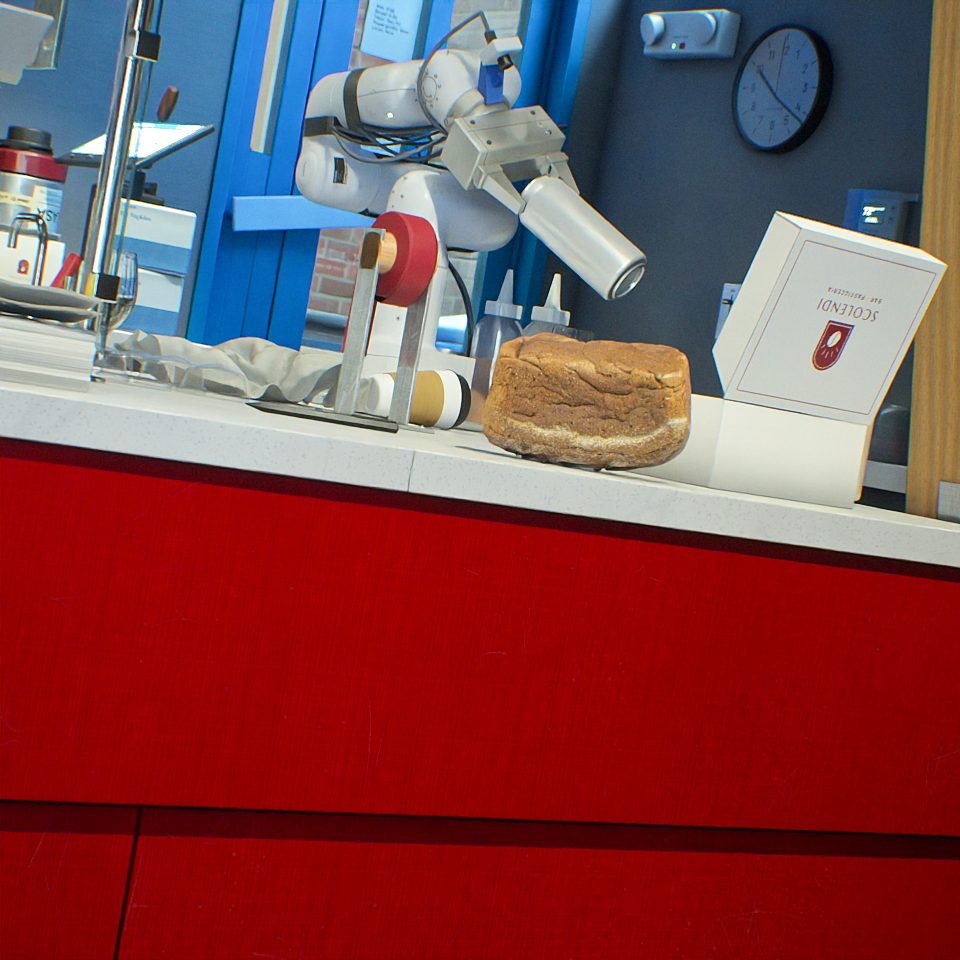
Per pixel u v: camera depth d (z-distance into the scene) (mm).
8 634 1553
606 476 1860
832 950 2059
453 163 2696
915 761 2072
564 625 1823
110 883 1635
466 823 1808
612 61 5671
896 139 4909
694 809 1927
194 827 1669
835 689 2003
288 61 5239
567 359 1904
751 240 5227
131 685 1611
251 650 1663
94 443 1562
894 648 2038
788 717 1975
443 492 1731
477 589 1771
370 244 2285
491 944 1838
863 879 2070
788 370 2069
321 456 1666
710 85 5399
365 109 2842
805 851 2024
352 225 5330
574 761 1847
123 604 1599
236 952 1702
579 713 1843
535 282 5618
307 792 1706
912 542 2022
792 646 1967
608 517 1825
